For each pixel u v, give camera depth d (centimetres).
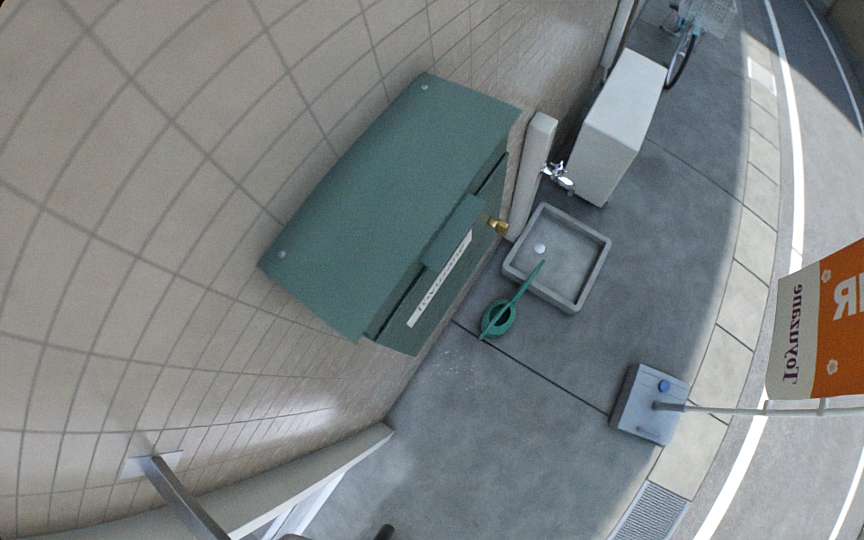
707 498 128.3
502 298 175.5
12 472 8.6
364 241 31.9
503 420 156.6
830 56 251.1
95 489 18.7
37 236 10.4
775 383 67.7
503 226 52.7
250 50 18.6
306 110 27.1
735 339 155.8
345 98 30.5
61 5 5.6
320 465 80.1
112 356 19.1
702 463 135.9
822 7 306.8
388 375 116.3
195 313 27.0
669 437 133.0
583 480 142.8
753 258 168.3
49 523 11.7
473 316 173.8
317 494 149.5
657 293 168.6
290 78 23.4
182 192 20.3
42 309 11.9
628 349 161.2
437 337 168.0
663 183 189.1
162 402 26.5
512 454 150.9
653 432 131.6
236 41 17.2
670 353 157.8
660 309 165.7
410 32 31.9
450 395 162.5
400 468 152.7
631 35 239.4
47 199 10.4
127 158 14.8
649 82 137.6
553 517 138.1
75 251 13.6
